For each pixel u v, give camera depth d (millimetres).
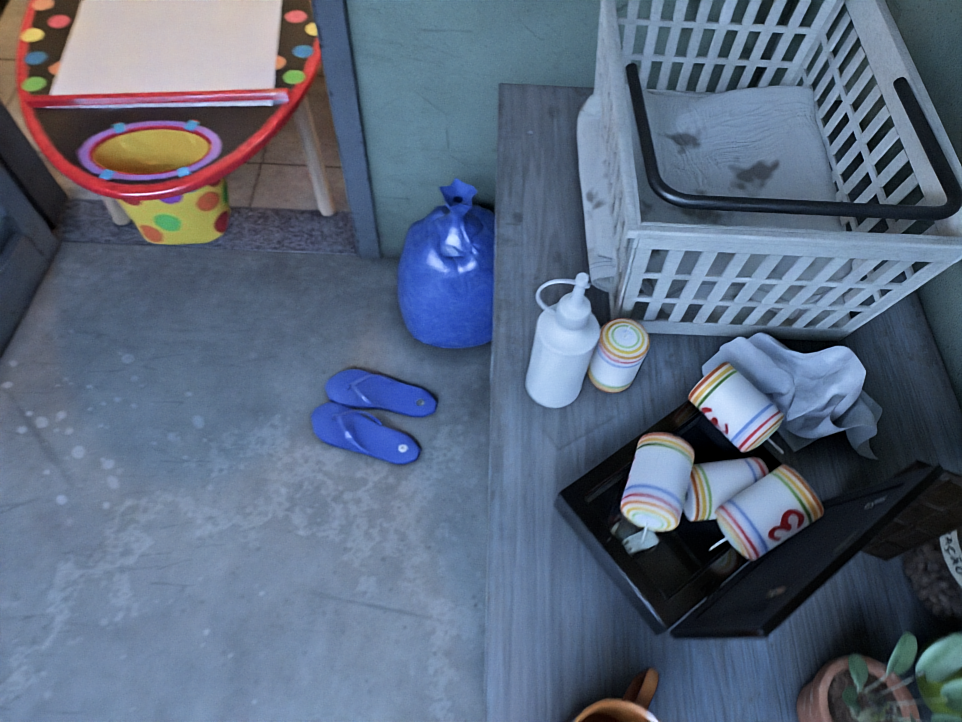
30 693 1251
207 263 1764
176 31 1527
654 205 813
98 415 1536
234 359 1623
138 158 1422
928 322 787
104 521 1416
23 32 1506
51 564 1368
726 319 714
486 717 553
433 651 1313
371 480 1483
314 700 1263
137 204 1376
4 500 1430
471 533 1433
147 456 1491
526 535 630
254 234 1815
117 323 1661
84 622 1315
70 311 1673
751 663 581
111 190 1279
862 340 755
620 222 669
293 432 1533
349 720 1249
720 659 582
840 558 441
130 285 1719
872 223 712
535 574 612
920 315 776
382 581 1376
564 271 788
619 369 664
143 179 1296
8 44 2173
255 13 1571
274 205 1873
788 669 580
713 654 584
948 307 755
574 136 903
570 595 604
